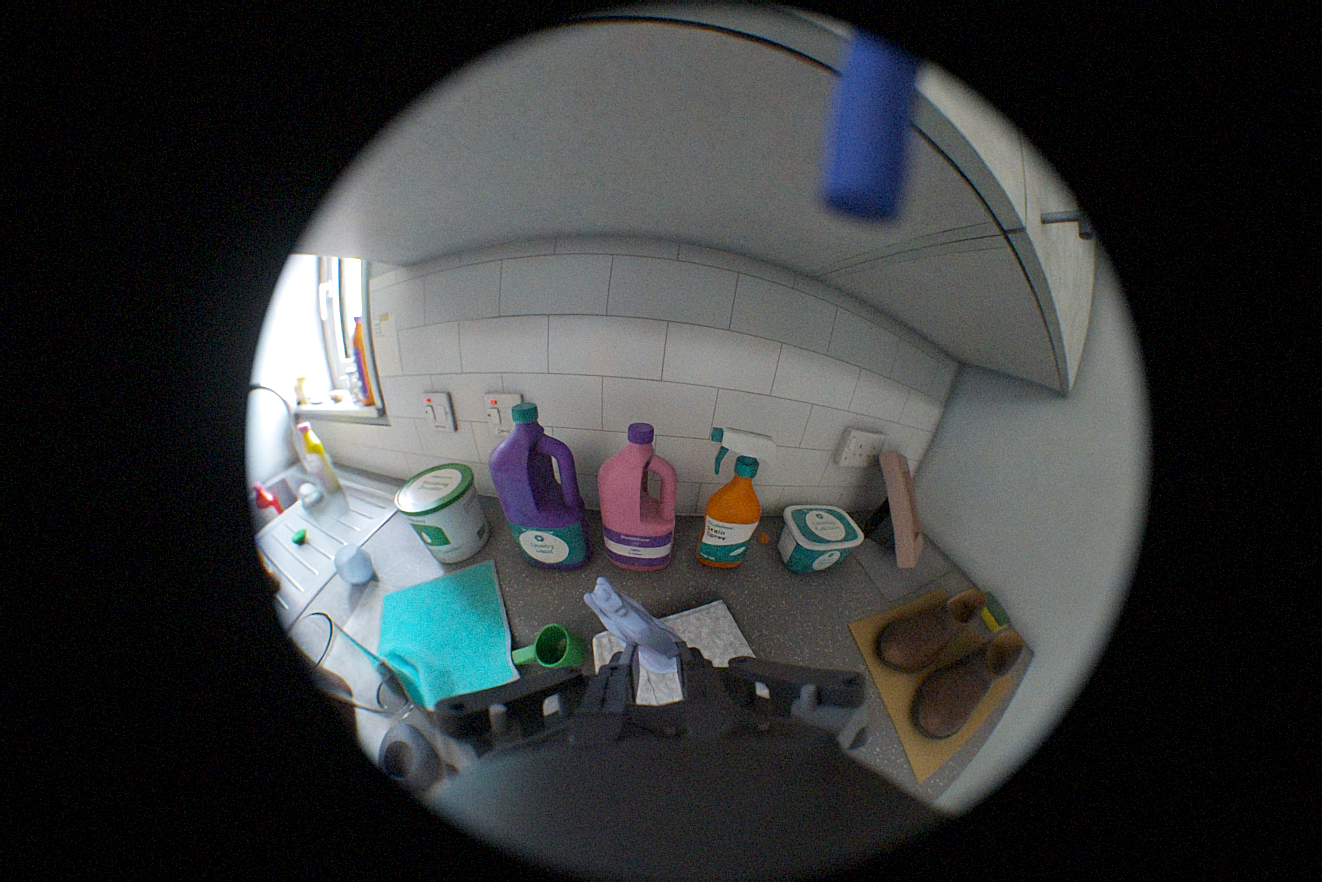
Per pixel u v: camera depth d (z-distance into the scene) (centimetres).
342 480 23.9
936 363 41.9
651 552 33.5
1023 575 20.8
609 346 33.7
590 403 37.4
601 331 32.5
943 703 11.4
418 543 24.9
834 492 55.3
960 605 25.7
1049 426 19.5
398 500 19.1
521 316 28.7
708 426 42.4
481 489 41.5
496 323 28.2
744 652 23.1
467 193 9.2
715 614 27.9
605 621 10.8
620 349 34.2
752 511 33.6
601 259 27.3
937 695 12.9
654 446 42.8
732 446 30.0
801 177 10.4
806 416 44.0
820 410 43.8
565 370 34.2
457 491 25.4
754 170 10.9
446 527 23.4
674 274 30.0
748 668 6.9
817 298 33.7
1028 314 9.6
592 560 35.6
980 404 37.6
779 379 39.9
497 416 34.0
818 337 37.0
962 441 43.3
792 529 38.2
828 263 24.4
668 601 31.6
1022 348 15.7
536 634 21.8
